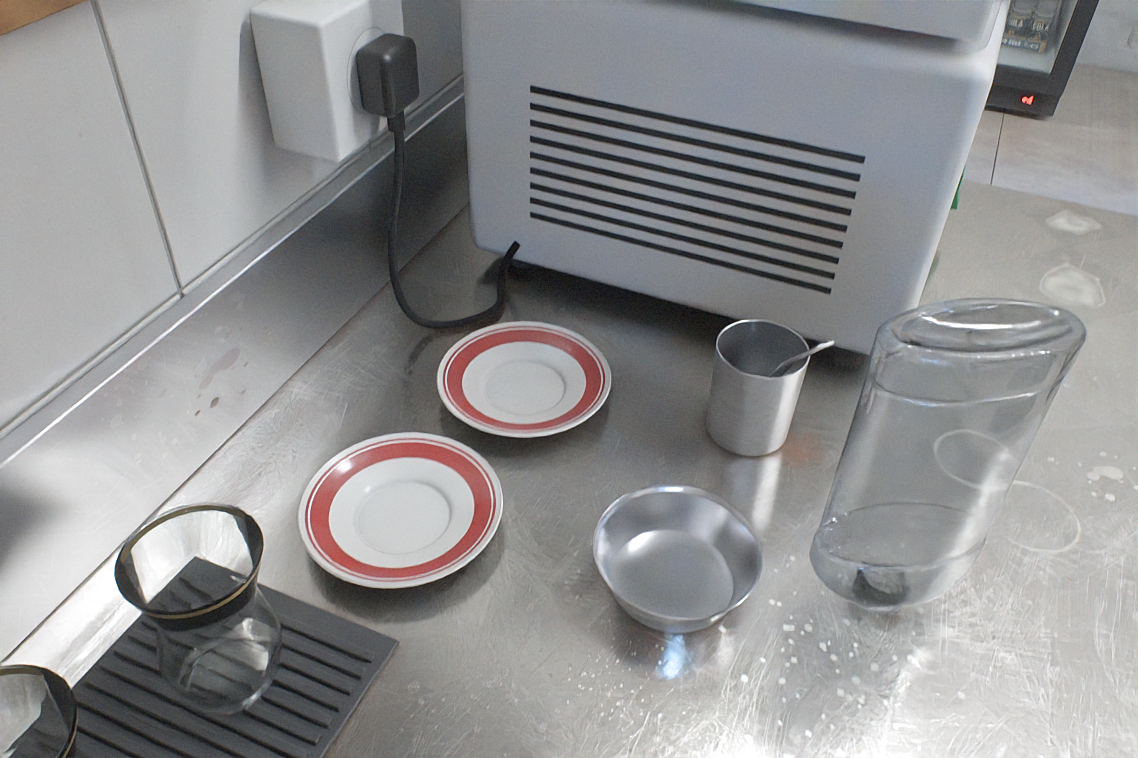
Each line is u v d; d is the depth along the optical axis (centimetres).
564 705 46.1
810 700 46.6
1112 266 76.9
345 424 60.5
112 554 52.2
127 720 44.0
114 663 46.3
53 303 46.0
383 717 45.3
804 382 64.8
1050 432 61.7
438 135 73.1
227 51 52.1
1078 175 275.9
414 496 55.4
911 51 52.1
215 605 38.1
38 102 42.1
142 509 53.5
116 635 48.3
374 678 46.6
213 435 57.6
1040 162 281.4
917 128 53.7
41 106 42.3
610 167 63.5
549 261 70.5
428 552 51.8
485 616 49.8
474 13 60.7
